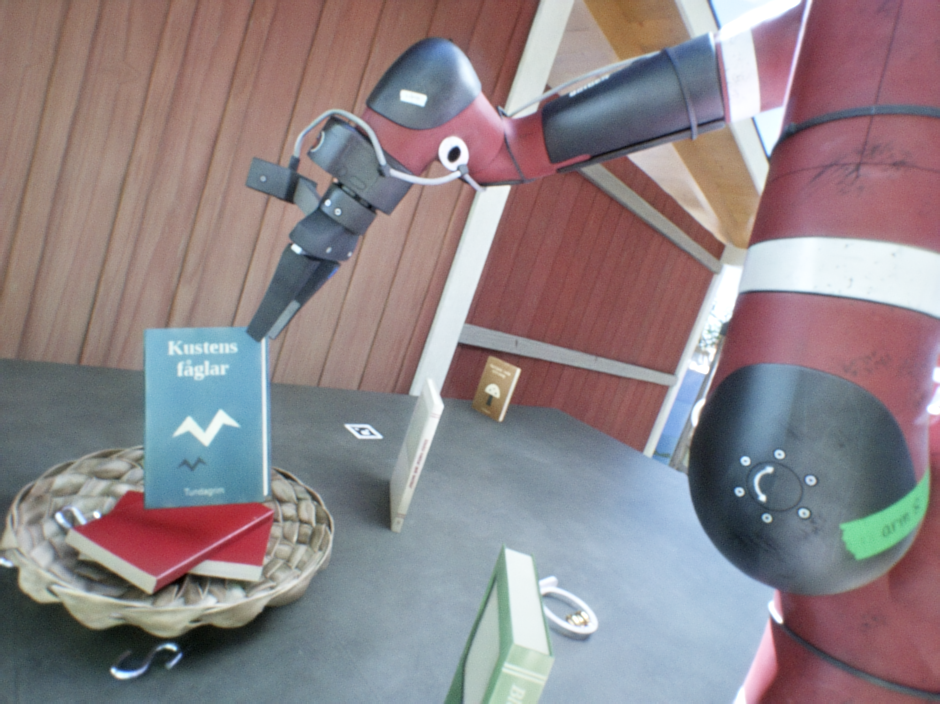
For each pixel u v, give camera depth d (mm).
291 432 1031
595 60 2254
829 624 405
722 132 2363
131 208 1074
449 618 640
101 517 535
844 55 286
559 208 2076
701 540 1222
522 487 1166
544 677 331
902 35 269
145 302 1158
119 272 1096
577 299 2369
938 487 379
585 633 705
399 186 524
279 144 1244
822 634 406
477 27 1499
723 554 318
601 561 936
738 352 307
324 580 630
